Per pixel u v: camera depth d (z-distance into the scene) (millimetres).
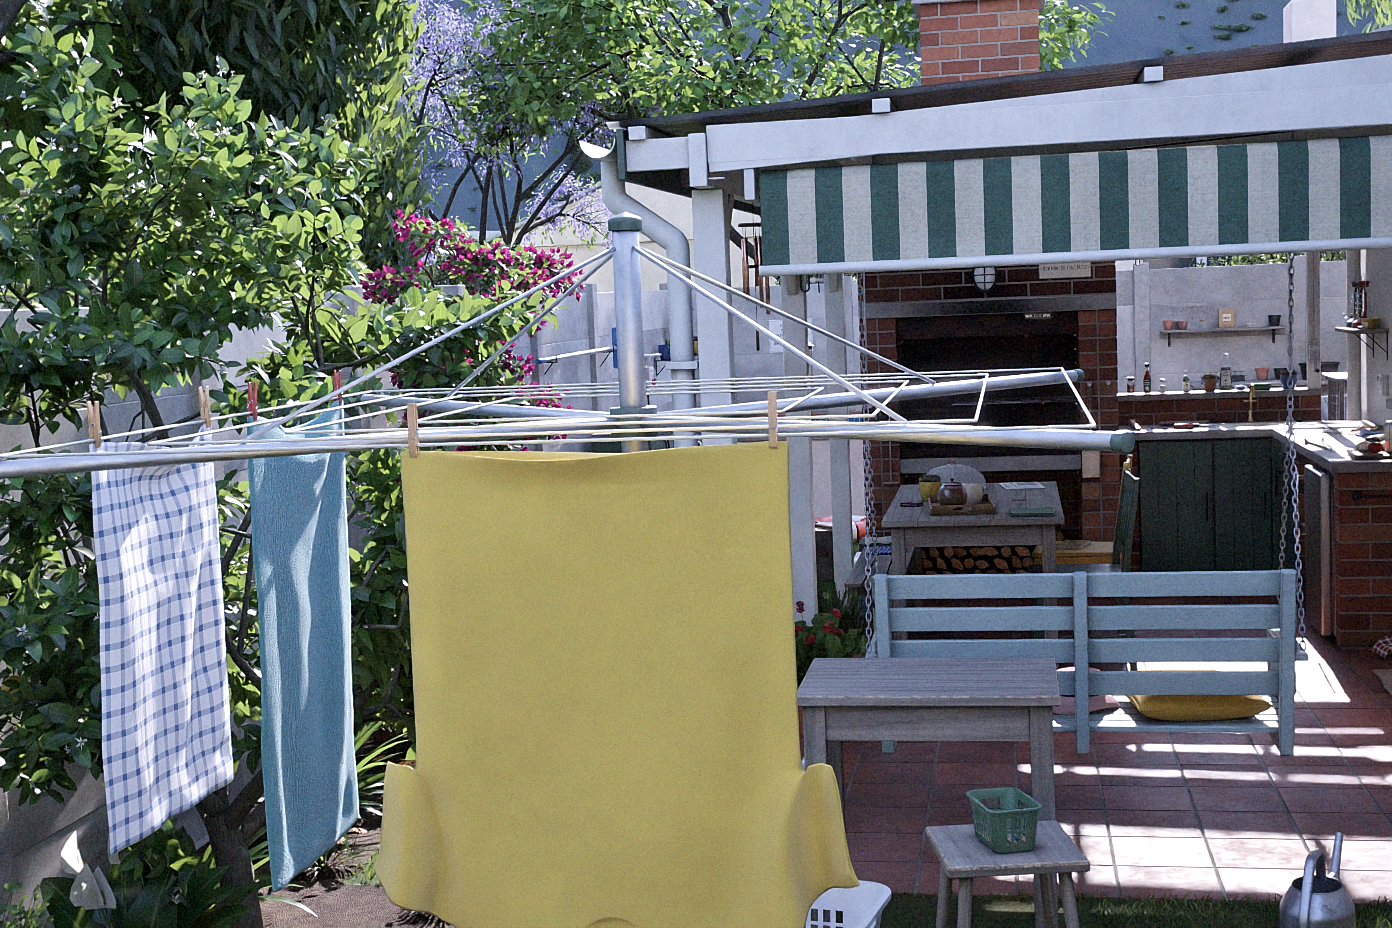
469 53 22042
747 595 2359
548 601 2408
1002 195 5123
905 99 5284
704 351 5433
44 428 5365
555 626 2409
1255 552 10613
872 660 5254
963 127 5108
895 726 4823
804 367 7444
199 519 3139
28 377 4504
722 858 2407
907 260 5178
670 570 2375
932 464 10786
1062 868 4277
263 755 3401
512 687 2431
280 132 5074
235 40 13236
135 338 4528
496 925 2464
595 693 2408
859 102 5236
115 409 5787
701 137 5218
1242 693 5400
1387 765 6627
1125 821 6070
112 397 5775
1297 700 7668
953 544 8257
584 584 2397
